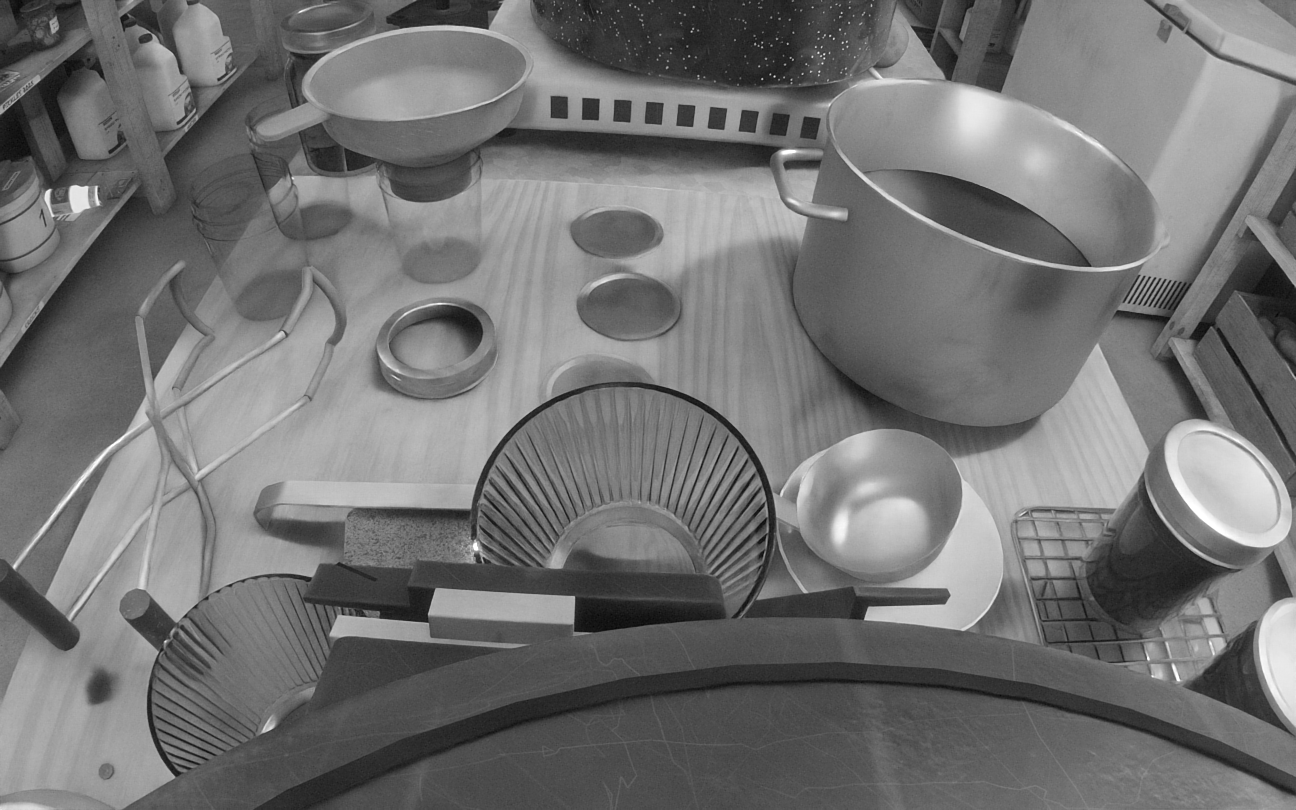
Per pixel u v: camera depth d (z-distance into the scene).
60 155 1.882
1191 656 0.343
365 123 0.382
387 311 0.493
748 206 0.601
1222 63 1.349
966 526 0.398
